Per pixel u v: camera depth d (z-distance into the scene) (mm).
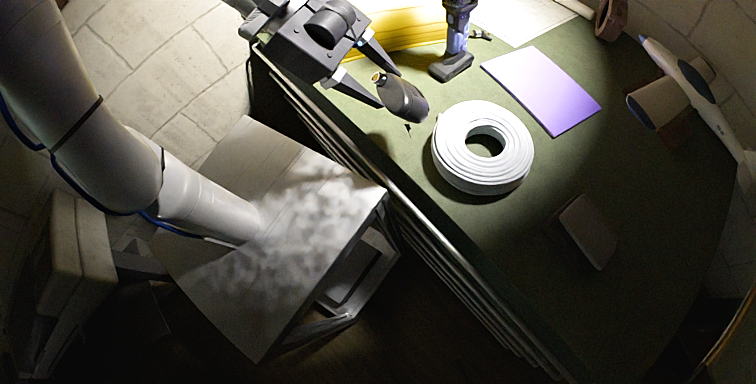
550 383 953
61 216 478
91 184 185
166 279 941
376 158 615
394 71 376
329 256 468
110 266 592
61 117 127
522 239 415
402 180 559
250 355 421
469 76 540
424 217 484
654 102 314
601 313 348
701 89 276
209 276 484
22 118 94
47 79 98
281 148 558
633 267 361
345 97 560
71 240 482
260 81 948
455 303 1171
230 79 854
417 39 567
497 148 475
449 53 502
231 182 549
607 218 400
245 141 581
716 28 236
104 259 583
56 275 382
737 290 469
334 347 1170
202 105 857
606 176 425
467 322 1132
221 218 400
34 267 399
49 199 475
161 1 472
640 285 346
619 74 499
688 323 418
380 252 1098
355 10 304
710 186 363
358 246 1069
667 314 311
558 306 368
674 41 411
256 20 223
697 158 393
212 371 1175
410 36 556
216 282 478
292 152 551
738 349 149
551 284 383
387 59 363
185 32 605
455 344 1105
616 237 353
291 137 1315
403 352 1124
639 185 407
